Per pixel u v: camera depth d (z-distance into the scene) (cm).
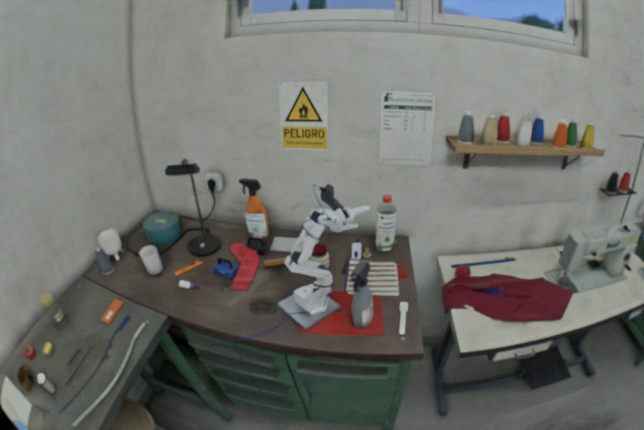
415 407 111.5
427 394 119.4
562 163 118.4
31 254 47.0
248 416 97.2
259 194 127.2
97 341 47.9
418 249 133.0
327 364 73.0
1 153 37.8
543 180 121.1
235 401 91.9
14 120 44.0
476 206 125.6
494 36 109.5
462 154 118.6
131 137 115.7
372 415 87.2
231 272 93.4
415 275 138.0
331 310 83.2
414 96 112.2
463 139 105.9
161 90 113.9
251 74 111.4
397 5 107.9
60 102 67.6
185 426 78.4
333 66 109.9
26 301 37.2
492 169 120.2
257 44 107.8
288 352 74.7
